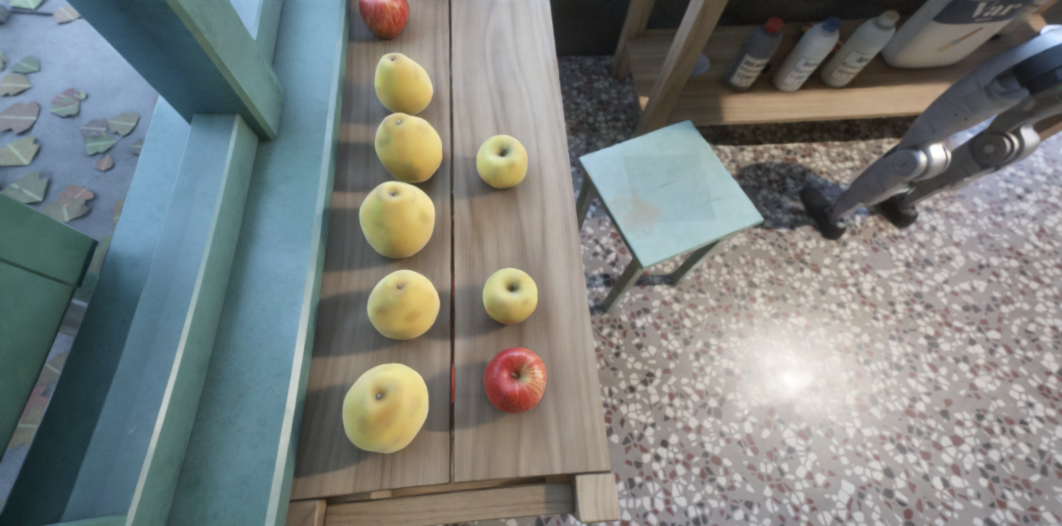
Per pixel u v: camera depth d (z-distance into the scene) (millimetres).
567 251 642
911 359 1428
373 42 787
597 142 1715
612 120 1761
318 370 561
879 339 1449
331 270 614
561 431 544
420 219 574
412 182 666
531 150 711
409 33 800
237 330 519
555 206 671
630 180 1113
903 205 1603
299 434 506
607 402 1328
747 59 1468
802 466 1289
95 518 378
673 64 1261
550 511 531
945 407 1376
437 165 658
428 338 582
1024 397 1402
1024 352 1456
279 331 520
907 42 1564
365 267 618
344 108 727
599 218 1579
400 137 604
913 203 1565
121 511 405
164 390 443
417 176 643
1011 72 1075
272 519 452
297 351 514
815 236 1588
